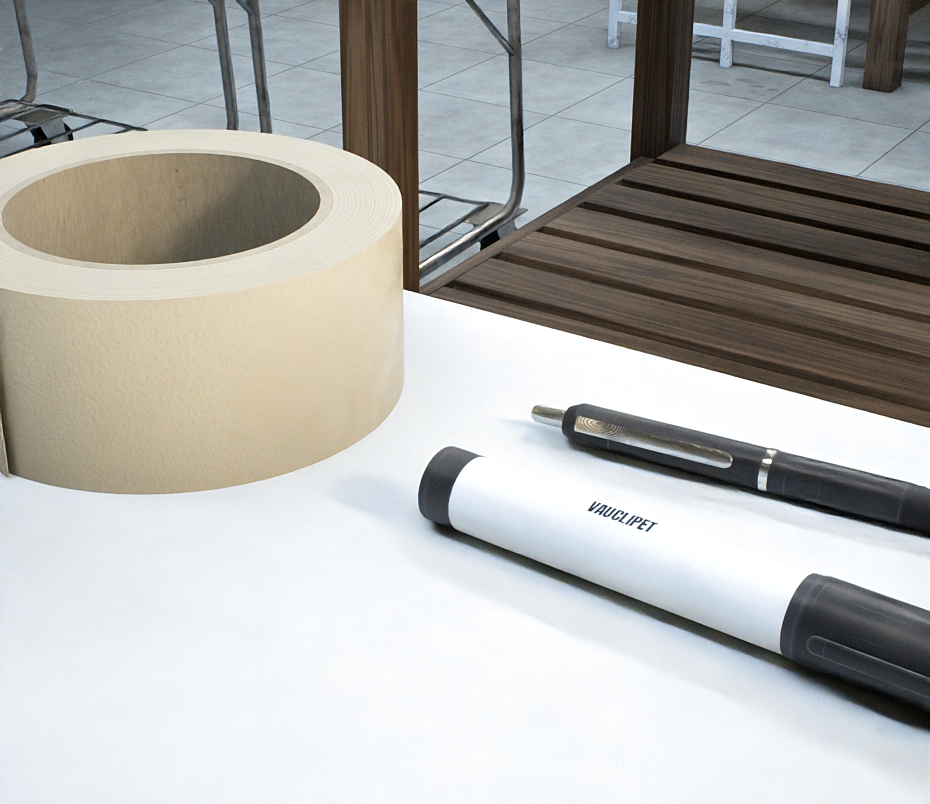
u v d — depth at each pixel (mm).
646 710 314
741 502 381
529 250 2065
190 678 322
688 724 310
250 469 386
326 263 379
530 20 3822
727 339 1842
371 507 378
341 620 339
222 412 377
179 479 381
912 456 400
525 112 3221
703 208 2196
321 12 3878
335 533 368
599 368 441
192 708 313
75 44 3636
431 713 313
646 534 337
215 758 301
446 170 2930
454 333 459
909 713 313
